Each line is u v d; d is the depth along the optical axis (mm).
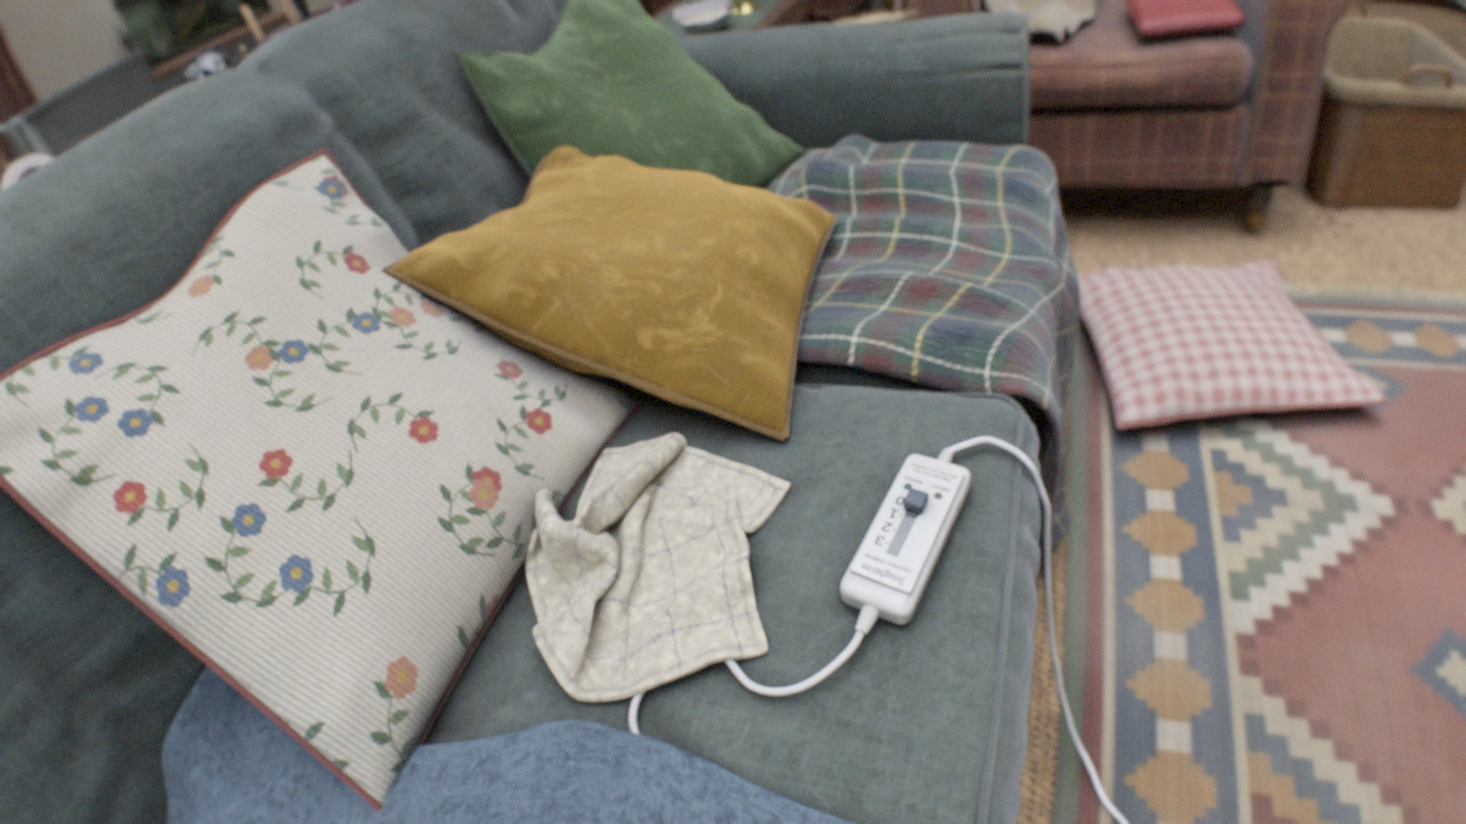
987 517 589
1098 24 1465
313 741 491
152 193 588
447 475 588
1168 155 1401
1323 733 758
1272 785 736
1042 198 947
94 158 583
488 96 903
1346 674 798
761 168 1106
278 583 496
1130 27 1423
